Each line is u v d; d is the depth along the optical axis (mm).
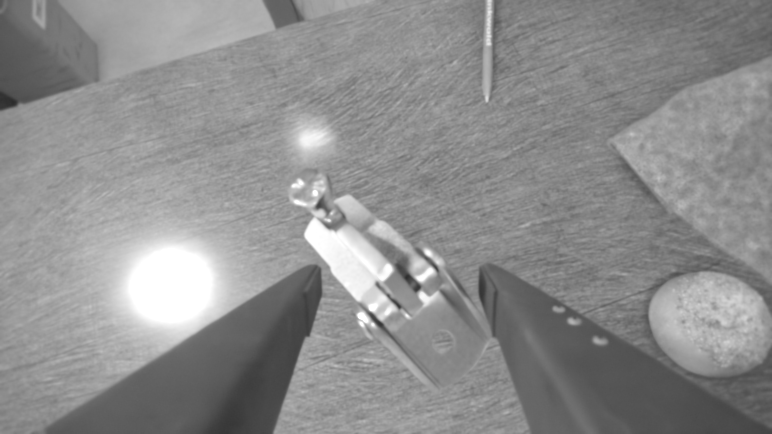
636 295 351
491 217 389
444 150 417
